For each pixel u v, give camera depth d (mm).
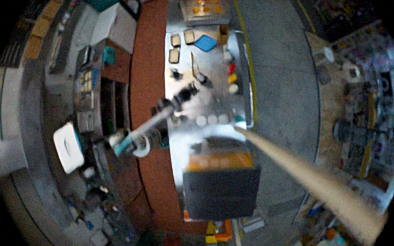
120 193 1441
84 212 1006
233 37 992
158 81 2027
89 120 1185
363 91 948
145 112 2113
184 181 592
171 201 2298
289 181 2021
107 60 1227
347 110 1551
